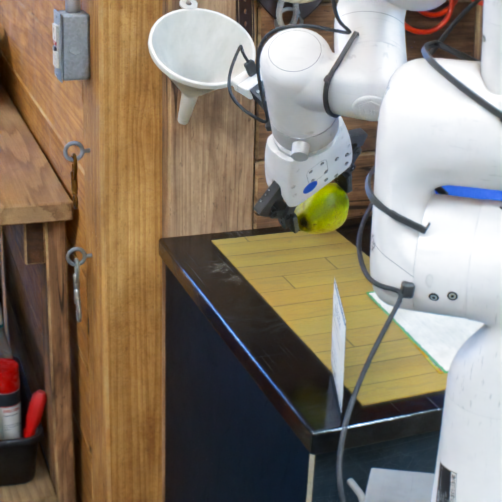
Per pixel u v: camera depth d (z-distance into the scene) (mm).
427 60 760
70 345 2001
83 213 1785
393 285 784
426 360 1188
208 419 1441
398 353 1209
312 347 1231
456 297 763
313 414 1078
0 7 2818
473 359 776
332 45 1636
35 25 2207
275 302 1364
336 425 1054
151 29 1476
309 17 1617
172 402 1629
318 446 1044
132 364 1692
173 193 1610
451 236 766
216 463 1412
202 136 1605
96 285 1703
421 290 774
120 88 1597
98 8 1571
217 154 1617
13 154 2096
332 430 1047
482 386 765
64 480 1947
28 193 1853
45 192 1859
